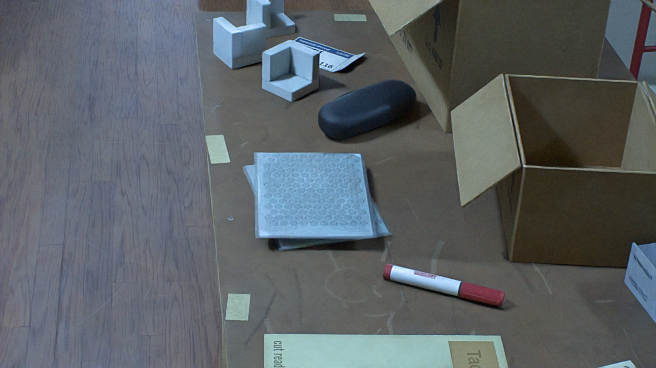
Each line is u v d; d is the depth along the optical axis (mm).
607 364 1285
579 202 1384
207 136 1639
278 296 1358
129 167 3172
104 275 2786
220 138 1636
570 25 1622
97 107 3426
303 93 1740
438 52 1670
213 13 1960
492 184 1376
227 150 1612
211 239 2921
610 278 1412
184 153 3241
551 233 1407
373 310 1344
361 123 1635
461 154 1476
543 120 1576
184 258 2853
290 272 1396
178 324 2652
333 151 1621
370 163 1600
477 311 1351
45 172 3135
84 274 2786
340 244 1445
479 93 1551
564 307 1363
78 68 3614
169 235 2927
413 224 1487
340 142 1641
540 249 1420
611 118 1571
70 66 3622
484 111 1508
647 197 1377
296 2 4068
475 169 1426
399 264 1417
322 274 1395
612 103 1560
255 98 1733
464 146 1484
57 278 2769
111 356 2556
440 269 1413
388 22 1596
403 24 1572
